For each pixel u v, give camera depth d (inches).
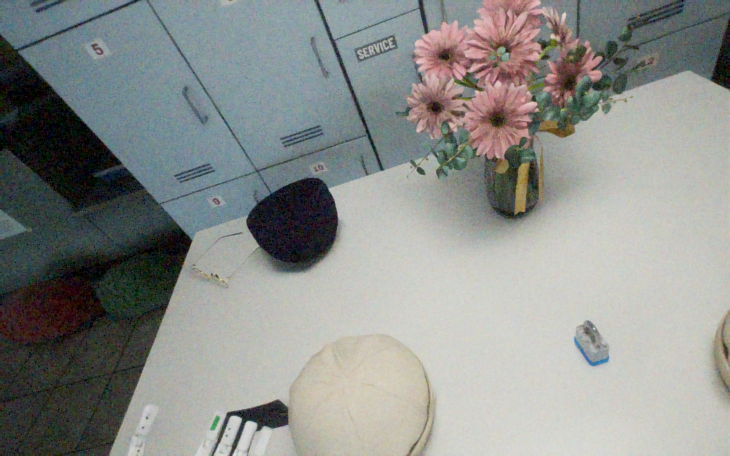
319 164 52.38
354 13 40.48
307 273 32.04
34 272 92.92
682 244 23.23
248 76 44.17
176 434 25.30
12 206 80.02
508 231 28.28
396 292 27.69
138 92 44.69
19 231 84.39
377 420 17.95
